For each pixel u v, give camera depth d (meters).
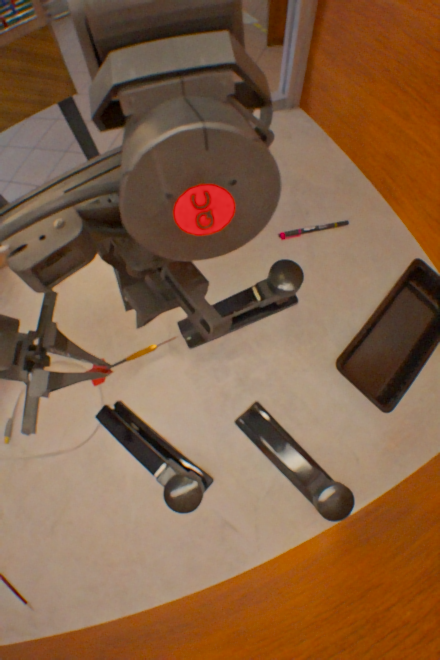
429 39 0.299
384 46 0.369
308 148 0.621
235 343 0.508
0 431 0.472
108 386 0.493
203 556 0.417
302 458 0.402
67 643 0.335
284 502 0.438
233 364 0.499
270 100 0.131
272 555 0.415
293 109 0.660
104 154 0.581
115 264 0.247
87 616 0.384
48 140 1.771
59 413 0.481
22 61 0.859
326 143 0.626
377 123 0.486
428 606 0.182
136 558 0.416
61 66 0.961
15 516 0.431
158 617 0.356
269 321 0.517
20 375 0.290
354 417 0.471
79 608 0.387
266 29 2.054
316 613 0.247
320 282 0.534
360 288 0.529
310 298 0.526
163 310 0.220
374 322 0.494
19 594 0.386
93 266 0.553
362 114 0.505
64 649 0.318
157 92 0.102
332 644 0.195
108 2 0.083
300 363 0.497
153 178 0.100
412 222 0.541
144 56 0.097
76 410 0.482
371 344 0.501
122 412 0.471
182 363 0.501
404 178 0.502
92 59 0.108
